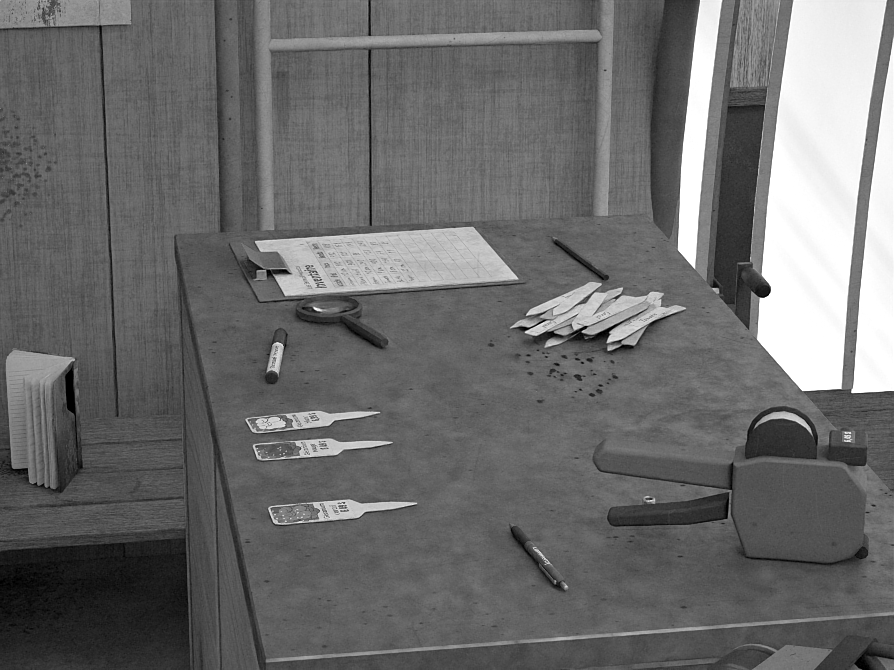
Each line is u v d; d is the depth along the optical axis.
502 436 2.280
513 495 2.144
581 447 2.255
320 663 1.843
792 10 3.903
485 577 1.979
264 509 2.109
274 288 2.697
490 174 3.946
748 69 4.688
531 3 3.858
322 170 3.891
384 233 2.898
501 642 1.867
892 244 4.203
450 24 3.846
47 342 3.908
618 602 1.935
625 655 1.889
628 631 1.885
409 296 2.683
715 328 2.586
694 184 4.049
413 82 3.868
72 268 3.872
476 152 3.928
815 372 4.238
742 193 4.784
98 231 3.859
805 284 4.173
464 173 3.937
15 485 3.617
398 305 2.652
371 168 3.906
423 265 2.777
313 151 3.878
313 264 2.777
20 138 3.783
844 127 4.046
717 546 2.042
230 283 2.722
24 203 3.821
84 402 3.955
